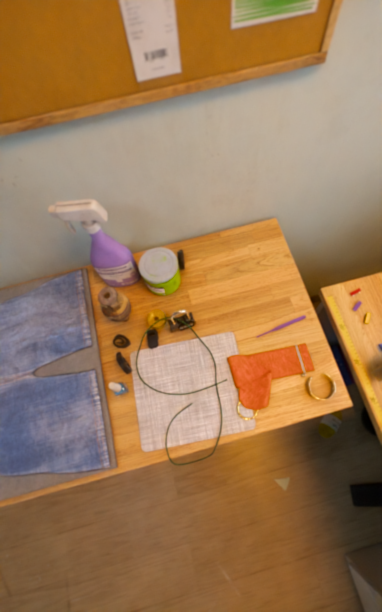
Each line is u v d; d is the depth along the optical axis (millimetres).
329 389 647
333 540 1244
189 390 655
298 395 645
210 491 1317
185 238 801
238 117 520
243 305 714
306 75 485
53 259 735
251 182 673
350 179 752
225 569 1225
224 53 415
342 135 617
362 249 1151
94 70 394
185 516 1290
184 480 1334
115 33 365
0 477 602
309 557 1228
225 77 441
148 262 670
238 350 680
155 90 433
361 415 1387
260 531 1263
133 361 679
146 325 706
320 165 680
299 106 531
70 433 619
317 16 404
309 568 1216
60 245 696
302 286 725
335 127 594
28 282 741
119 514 1300
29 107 413
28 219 602
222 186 662
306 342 681
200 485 1326
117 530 1281
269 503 1295
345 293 759
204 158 581
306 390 648
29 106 412
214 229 798
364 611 1168
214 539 1259
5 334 693
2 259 687
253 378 655
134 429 634
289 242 962
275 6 381
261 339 687
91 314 707
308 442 1366
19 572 1245
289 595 1191
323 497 1295
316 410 634
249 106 507
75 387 649
